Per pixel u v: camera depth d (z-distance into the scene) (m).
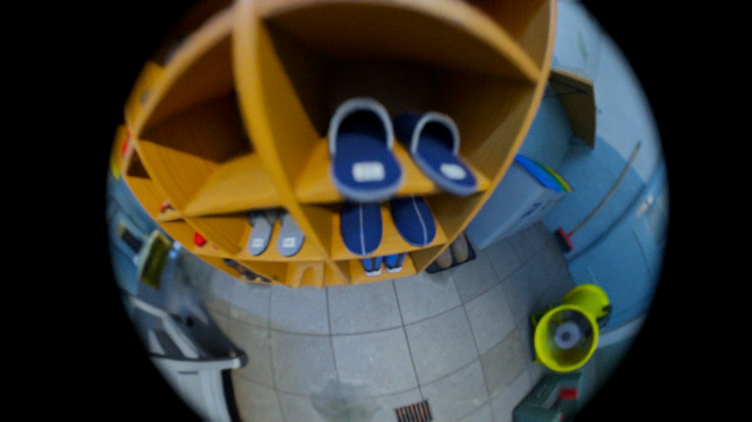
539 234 0.790
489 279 0.551
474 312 0.439
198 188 0.107
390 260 0.455
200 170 0.108
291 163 0.120
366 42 0.096
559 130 0.366
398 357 0.319
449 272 0.588
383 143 0.201
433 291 0.522
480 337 0.348
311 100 0.154
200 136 0.088
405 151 0.213
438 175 0.150
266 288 0.415
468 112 0.193
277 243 0.248
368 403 0.158
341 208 0.357
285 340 0.287
